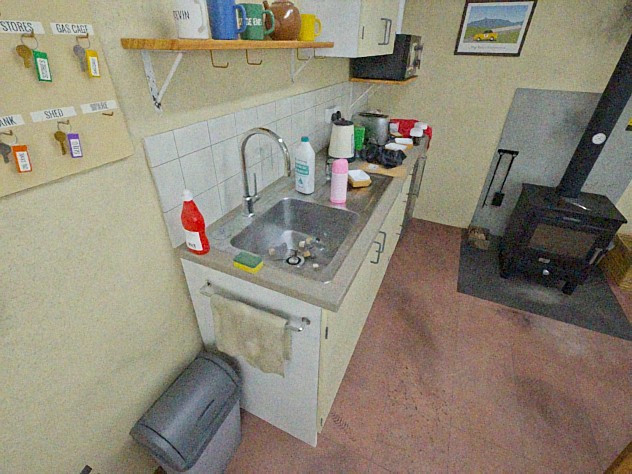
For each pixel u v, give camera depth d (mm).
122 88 766
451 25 2238
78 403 860
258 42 910
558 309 2036
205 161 1065
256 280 925
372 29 1472
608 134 1817
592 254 1931
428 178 2842
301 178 1392
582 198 2032
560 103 2176
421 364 1677
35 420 764
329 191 1454
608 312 2019
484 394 1538
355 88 2335
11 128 580
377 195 1409
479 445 1342
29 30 571
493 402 1504
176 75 899
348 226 1313
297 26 1126
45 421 787
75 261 761
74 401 848
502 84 2276
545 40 2064
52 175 659
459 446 1338
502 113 2361
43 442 796
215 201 1164
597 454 1319
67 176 700
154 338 1067
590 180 2316
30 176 624
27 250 664
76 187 723
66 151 673
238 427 1250
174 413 978
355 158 1814
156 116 871
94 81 690
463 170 2679
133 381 1026
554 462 1291
